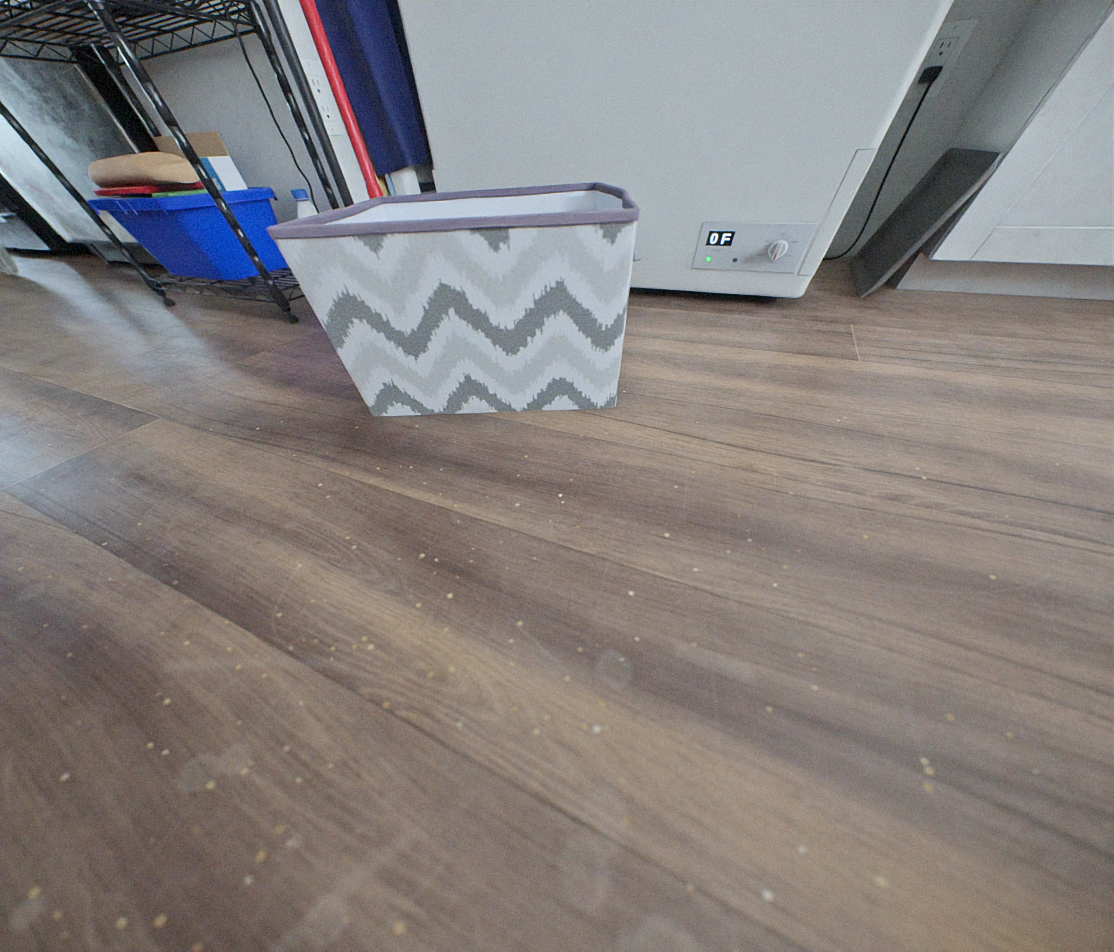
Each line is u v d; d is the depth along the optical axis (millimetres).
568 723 236
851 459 411
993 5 711
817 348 624
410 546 349
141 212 791
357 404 557
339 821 206
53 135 1023
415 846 197
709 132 622
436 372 469
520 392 494
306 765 226
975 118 757
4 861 200
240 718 247
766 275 741
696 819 200
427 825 203
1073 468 384
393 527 368
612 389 489
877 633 268
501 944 171
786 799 204
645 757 221
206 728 243
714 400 517
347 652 277
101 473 458
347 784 218
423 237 349
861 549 322
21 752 238
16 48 861
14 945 178
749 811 201
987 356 574
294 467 449
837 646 263
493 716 241
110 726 247
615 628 280
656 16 553
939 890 177
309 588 320
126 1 512
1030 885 177
